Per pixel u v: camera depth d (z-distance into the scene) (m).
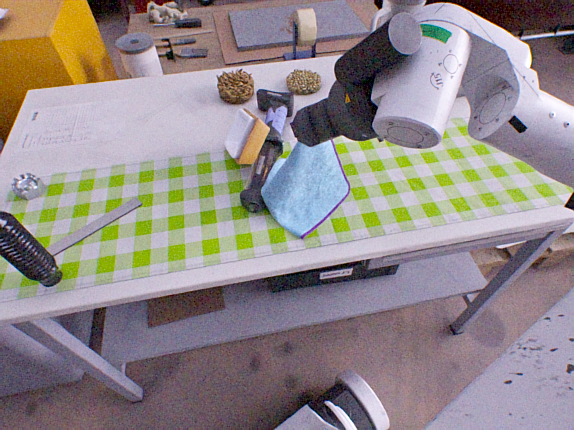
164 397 1.239
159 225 0.692
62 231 0.685
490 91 0.378
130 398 1.185
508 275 1.018
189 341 1.056
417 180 0.757
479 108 0.385
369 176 0.766
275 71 1.029
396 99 0.324
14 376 1.105
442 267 1.199
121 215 0.702
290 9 1.505
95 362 0.933
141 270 0.631
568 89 2.338
